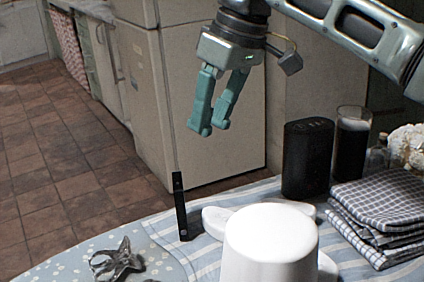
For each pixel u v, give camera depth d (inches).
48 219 93.56
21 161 116.35
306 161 27.05
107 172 104.48
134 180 100.01
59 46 170.28
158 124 81.30
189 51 72.34
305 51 73.59
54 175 107.42
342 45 15.21
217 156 88.91
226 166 91.30
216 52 18.61
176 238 28.04
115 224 88.72
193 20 68.75
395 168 26.23
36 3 176.08
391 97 86.82
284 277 17.60
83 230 88.78
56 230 90.41
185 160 86.89
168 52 71.25
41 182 105.88
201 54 19.19
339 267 24.34
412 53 13.29
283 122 83.21
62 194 100.14
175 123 80.82
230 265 18.77
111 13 89.91
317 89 79.86
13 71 191.07
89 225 89.73
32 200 100.31
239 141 88.36
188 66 74.17
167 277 25.73
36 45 187.91
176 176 26.45
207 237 27.78
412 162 27.07
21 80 176.43
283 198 29.76
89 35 113.09
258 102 83.80
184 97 77.94
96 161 109.41
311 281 18.52
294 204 27.44
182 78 75.34
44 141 123.58
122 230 29.56
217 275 25.22
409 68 13.71
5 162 117.69
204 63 19.49
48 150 118.65
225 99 22.49
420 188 24.42
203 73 19.51
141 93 84.02
